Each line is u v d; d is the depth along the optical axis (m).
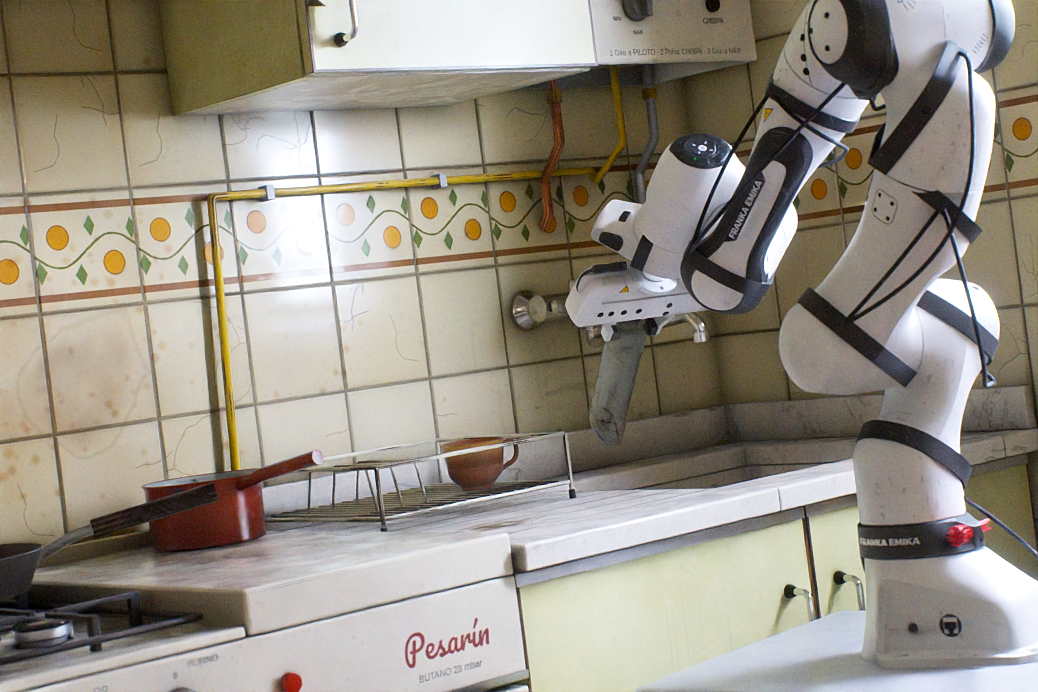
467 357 2.961
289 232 2.780
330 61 2.450
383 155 2.895
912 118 2.002
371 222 2.871
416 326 2.906
